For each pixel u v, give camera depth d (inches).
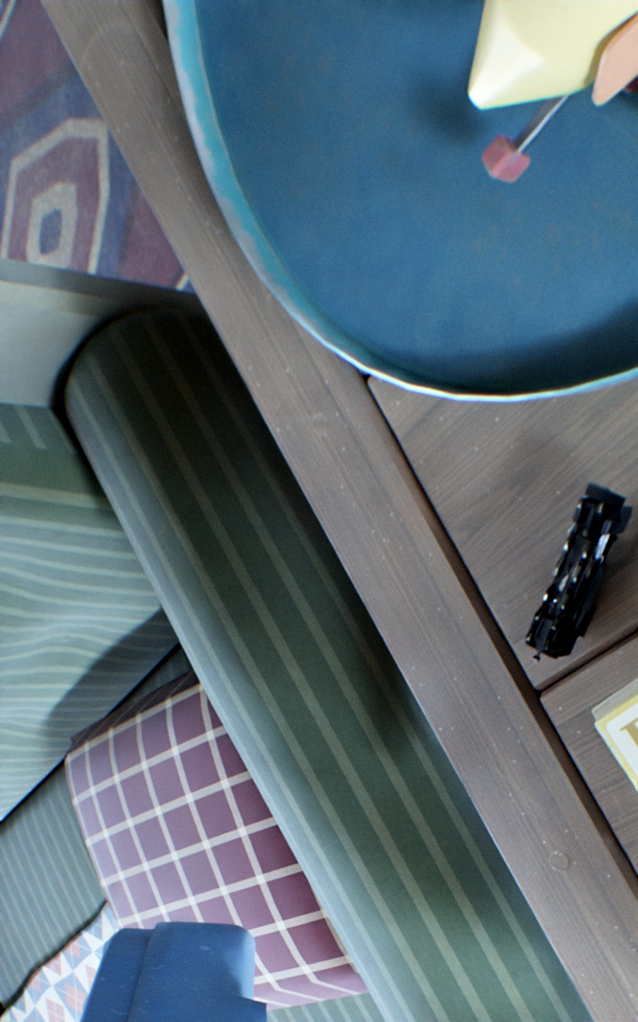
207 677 33.04
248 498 31.77
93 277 32.66
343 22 20.25
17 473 34.20
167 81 23.43
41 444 34.85
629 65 15.36
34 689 47.04
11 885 62.96
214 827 40.68
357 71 20.33
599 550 19.18
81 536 37.25
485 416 20.74
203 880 41.85
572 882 22.42
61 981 61.35
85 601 41.31
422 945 30.76
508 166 17.86
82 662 46.76
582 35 15.02
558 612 19.99
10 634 42.04
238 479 31.84
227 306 24.07
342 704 31.09
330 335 21.78
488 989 30.45
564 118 18.16
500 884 31.21
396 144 20.22
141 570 40.38
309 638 31.24
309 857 32.40
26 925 62.88
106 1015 3.00
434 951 30.67
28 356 33.04
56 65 66.35
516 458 20.56
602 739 21.02
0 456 33.79
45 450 34.86
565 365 19.26
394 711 31.39
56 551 37.69
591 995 22.93
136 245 66.24
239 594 31.56
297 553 31.71
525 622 21.41
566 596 19.63
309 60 20.91
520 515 20.83
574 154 18.21
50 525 36.17
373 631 31.99
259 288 23.36
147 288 33.95
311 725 31.19
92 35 24.42
